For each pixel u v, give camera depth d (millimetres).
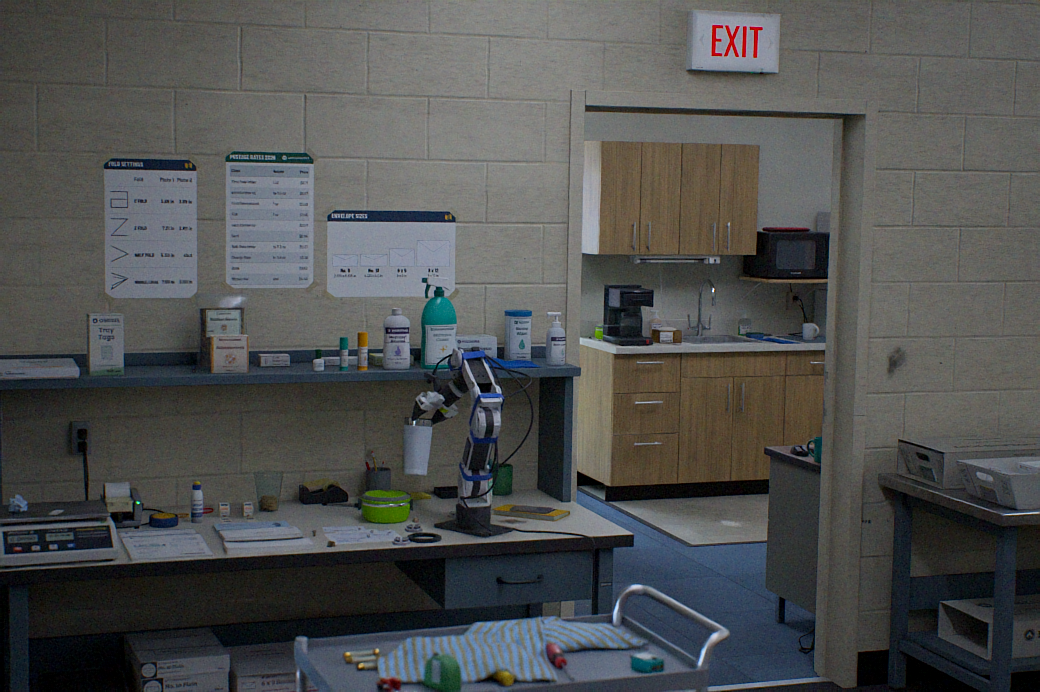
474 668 3318
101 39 5010
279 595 5370
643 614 7066
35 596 5120
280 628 5296
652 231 9661
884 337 6001
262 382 4973
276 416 5305
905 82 5918
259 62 5169
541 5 5448
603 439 9543
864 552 6068
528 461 5602
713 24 5601
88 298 5077
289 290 5275
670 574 7794
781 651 6549
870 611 6103
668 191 9667
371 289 5361
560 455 5386
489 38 5402
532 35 5449
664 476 9554
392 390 5421
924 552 6152
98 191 5053
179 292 5163
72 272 5053
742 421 9680
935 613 6195
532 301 5546
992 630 5467
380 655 3408
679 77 5634
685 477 9598
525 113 5469
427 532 4834
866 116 5868
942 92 5971
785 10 5736
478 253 5467
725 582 7659
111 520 4570
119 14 5019
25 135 4968
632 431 9458
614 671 3371
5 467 5050
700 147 9703
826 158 10328
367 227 5335
